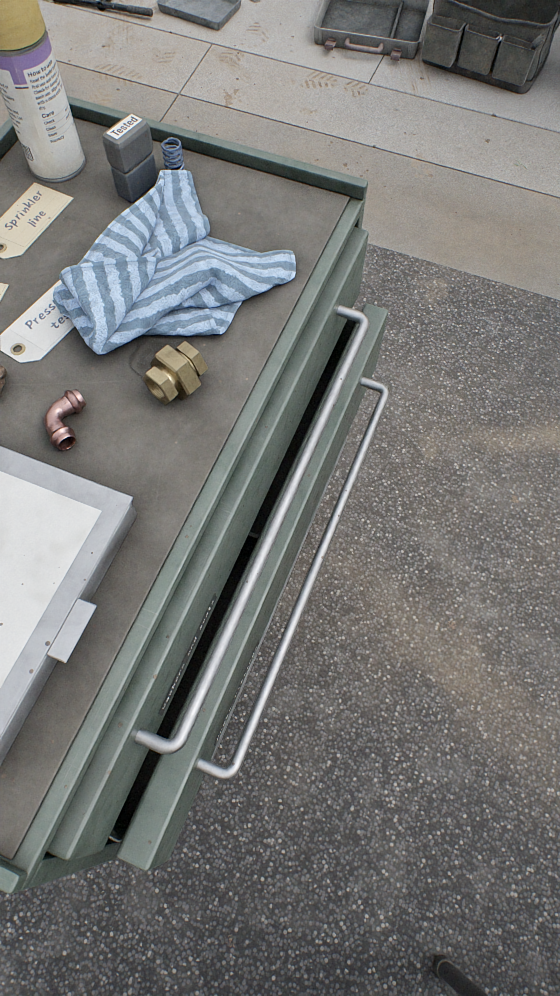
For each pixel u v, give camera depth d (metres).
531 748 1.359
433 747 1.359
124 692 0.546
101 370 0.665
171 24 2.398
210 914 1.231
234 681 0.718
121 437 0.631
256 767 1.341
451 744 1.361
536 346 1.801
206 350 0.676
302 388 0.737
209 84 2.265
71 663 0.540
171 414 0.643
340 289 0.754
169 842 0.677
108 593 0.565
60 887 1.249
